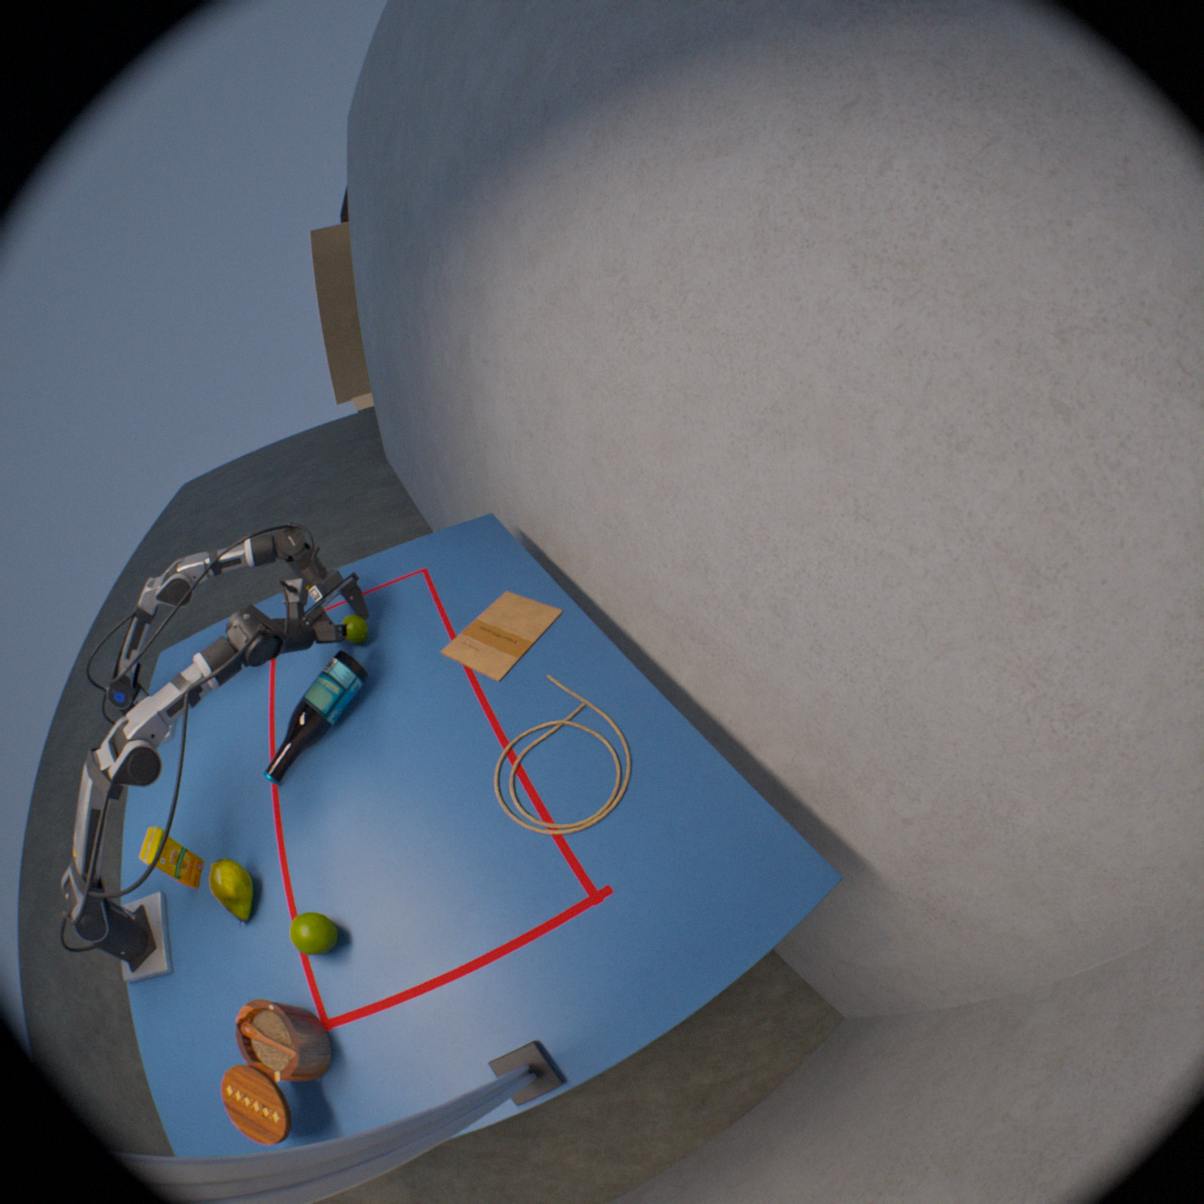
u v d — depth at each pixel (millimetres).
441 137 737
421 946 387
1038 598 290
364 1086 232
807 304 363
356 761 579
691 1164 505
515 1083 234
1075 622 262
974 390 272
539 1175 491
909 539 392
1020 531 287
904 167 198
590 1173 511
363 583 940
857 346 345
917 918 536
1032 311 193
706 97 272
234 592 2439
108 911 194
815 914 799
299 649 583
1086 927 258
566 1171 511
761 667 671
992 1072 237
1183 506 141
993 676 354
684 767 601
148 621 476
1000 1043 280
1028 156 106
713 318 466
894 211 236
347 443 5161
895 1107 327
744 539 595
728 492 583
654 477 702
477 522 1158
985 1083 227
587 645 792
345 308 7120
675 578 769
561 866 486
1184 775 162
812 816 695
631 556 862
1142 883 193
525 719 662
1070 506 237
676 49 235
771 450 494
